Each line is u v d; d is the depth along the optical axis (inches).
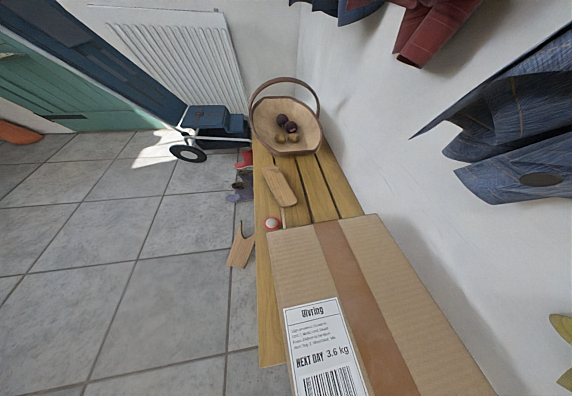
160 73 29.96
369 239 7.92
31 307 21.04
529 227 5.04
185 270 24.64
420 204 8.84
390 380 4.98
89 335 19.67
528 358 5.51
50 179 34.21
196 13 22.56
